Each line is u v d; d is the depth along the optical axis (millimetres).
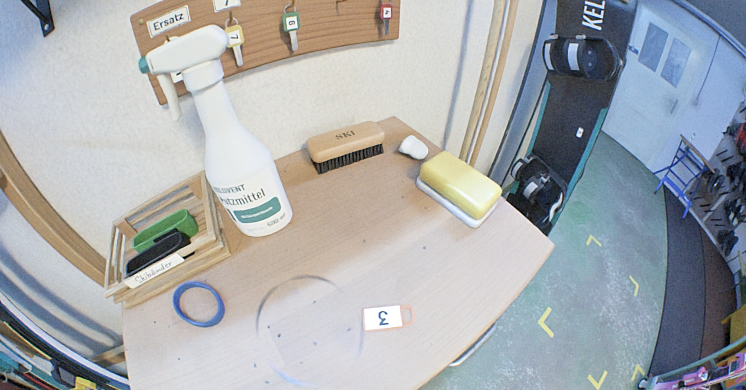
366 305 246
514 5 434
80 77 124
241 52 257
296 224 319
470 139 598
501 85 706
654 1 843
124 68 170
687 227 1170
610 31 381
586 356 739
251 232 291
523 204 1005
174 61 135
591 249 1178
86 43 108
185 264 234
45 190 131
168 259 212
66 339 210
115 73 164
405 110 537
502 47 534
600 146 2086
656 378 387
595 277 1040
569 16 474
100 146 194
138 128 229
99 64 139
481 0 424
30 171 97
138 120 223
